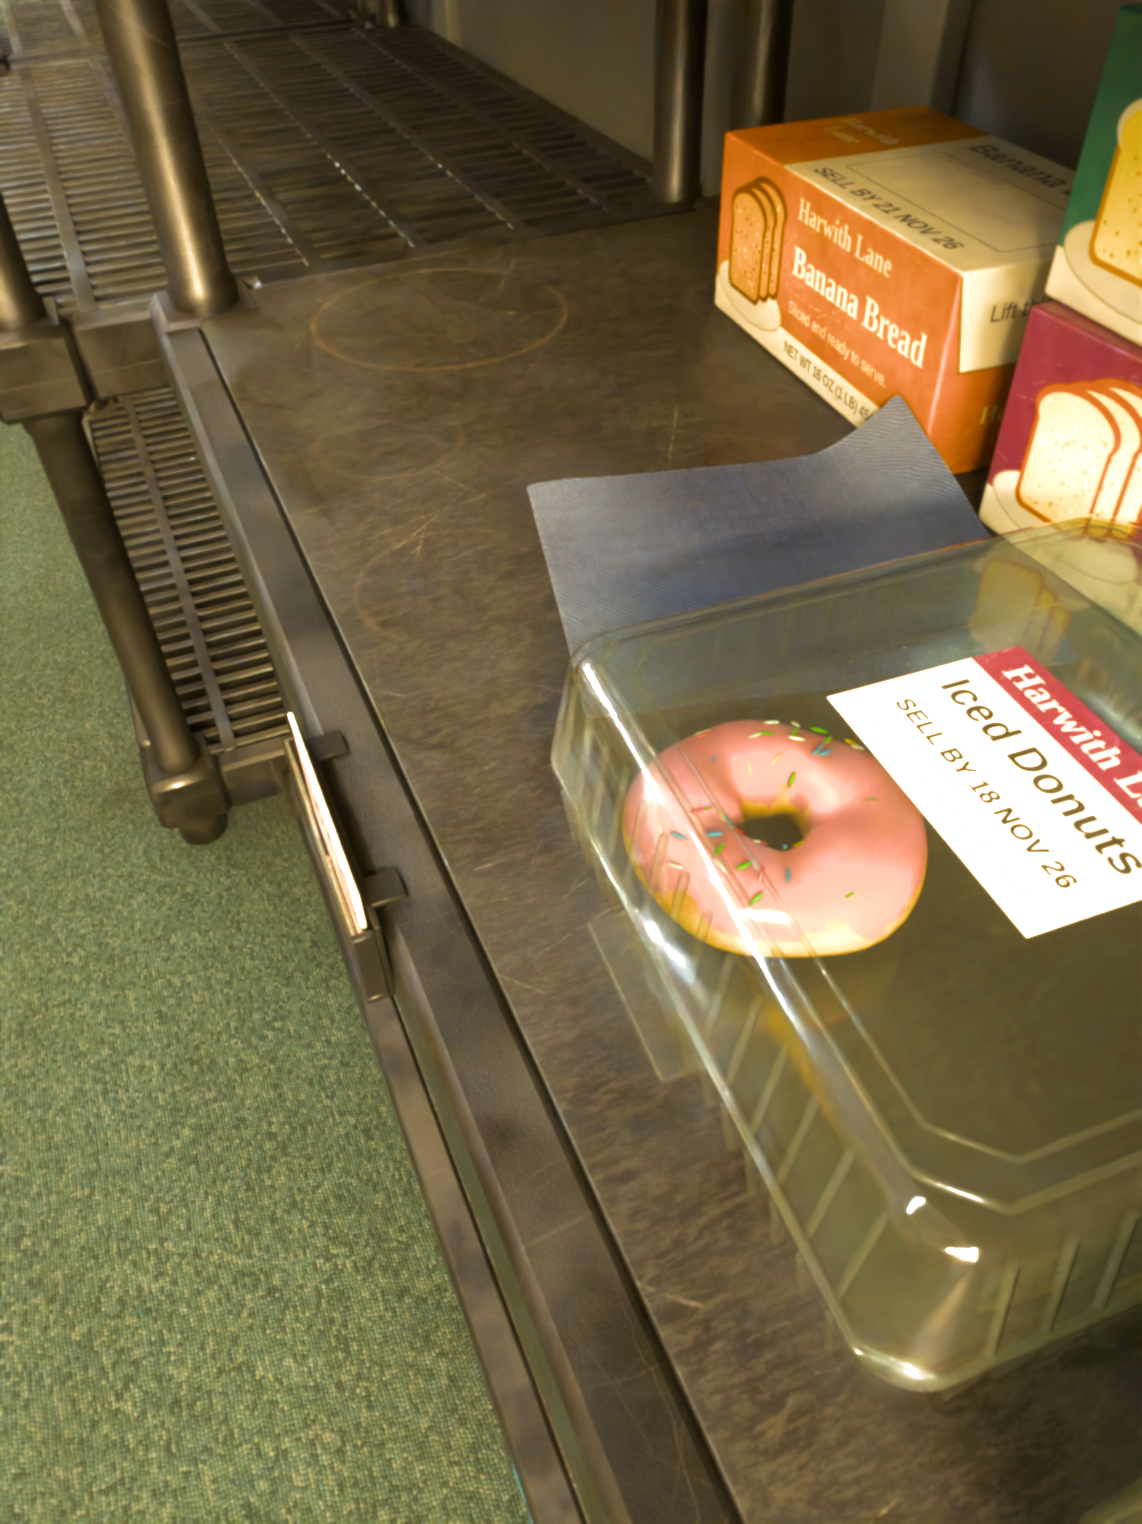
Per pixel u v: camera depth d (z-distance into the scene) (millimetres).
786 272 586
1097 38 569
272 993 986
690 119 852
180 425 1567
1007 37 620
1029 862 252
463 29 1367
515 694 419
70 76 1311
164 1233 833
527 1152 285
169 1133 891
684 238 765
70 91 1256
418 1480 711
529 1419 618
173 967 1010
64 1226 839
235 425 583
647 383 605
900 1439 237
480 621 453
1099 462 422
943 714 289
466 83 1220
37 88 1266
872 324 522
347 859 364
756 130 611
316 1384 754
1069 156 605
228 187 982
